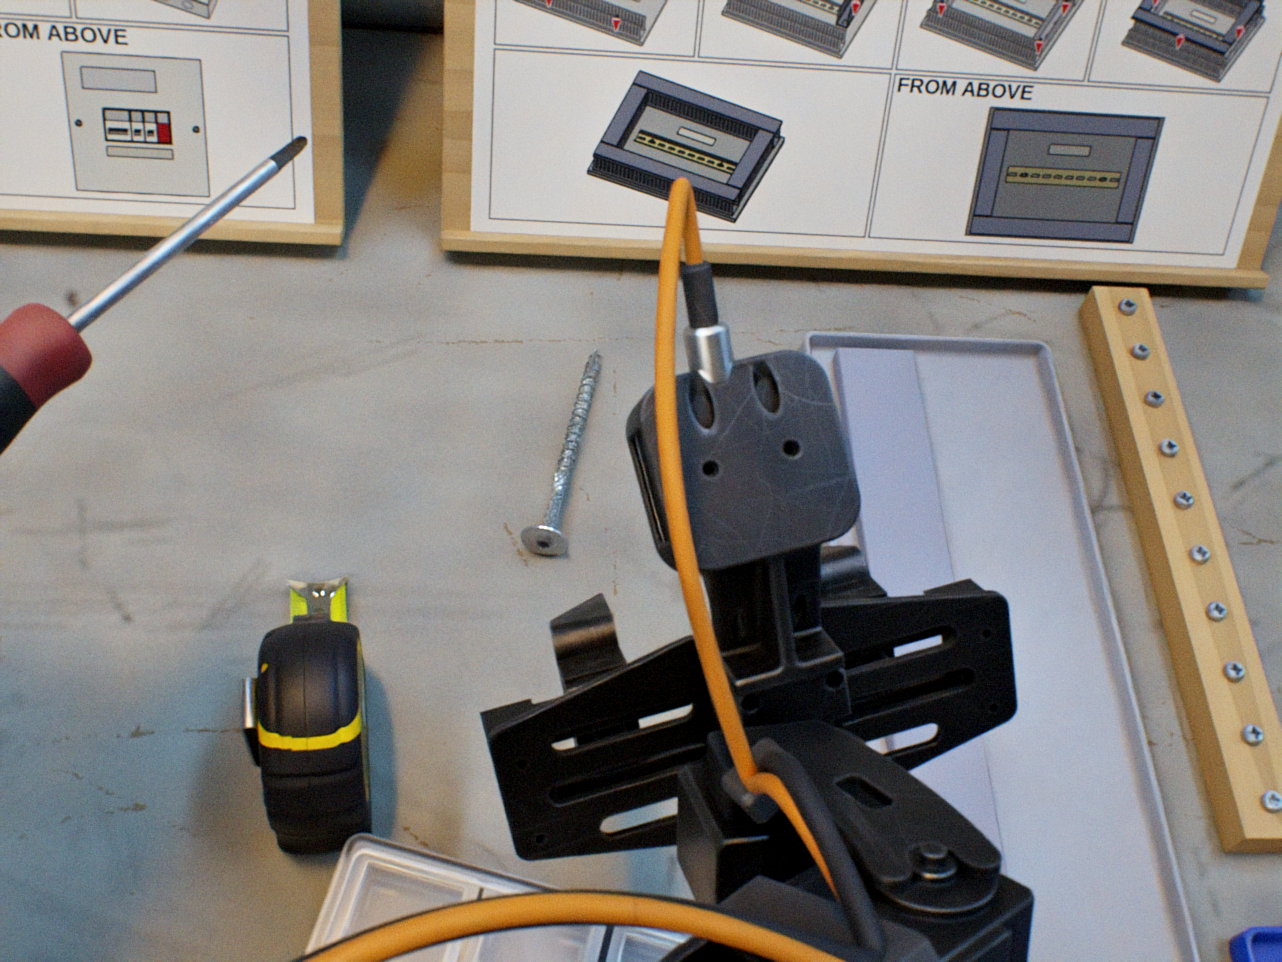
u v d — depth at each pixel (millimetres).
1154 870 570
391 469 643
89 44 652
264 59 662
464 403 667
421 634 599
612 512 642
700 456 317
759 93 688
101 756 555
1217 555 640
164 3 646
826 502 319
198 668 580
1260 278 744
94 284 683
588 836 376
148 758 557
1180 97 705
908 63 686
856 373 683
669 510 267
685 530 267
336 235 694
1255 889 575
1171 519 649
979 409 692
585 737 397
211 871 535
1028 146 711
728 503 316
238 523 619
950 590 401
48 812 541
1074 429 698
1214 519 651
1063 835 574
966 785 571
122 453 632
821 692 338
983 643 385
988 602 381
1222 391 721
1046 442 685
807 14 671
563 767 367
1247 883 576
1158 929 556
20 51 652
